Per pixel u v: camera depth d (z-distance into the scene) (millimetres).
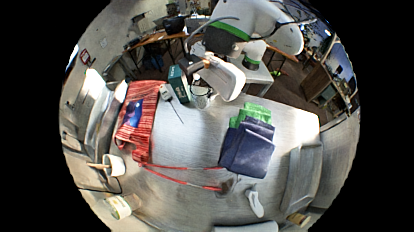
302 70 1945
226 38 139
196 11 2816
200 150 302
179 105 370
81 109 185
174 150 301
